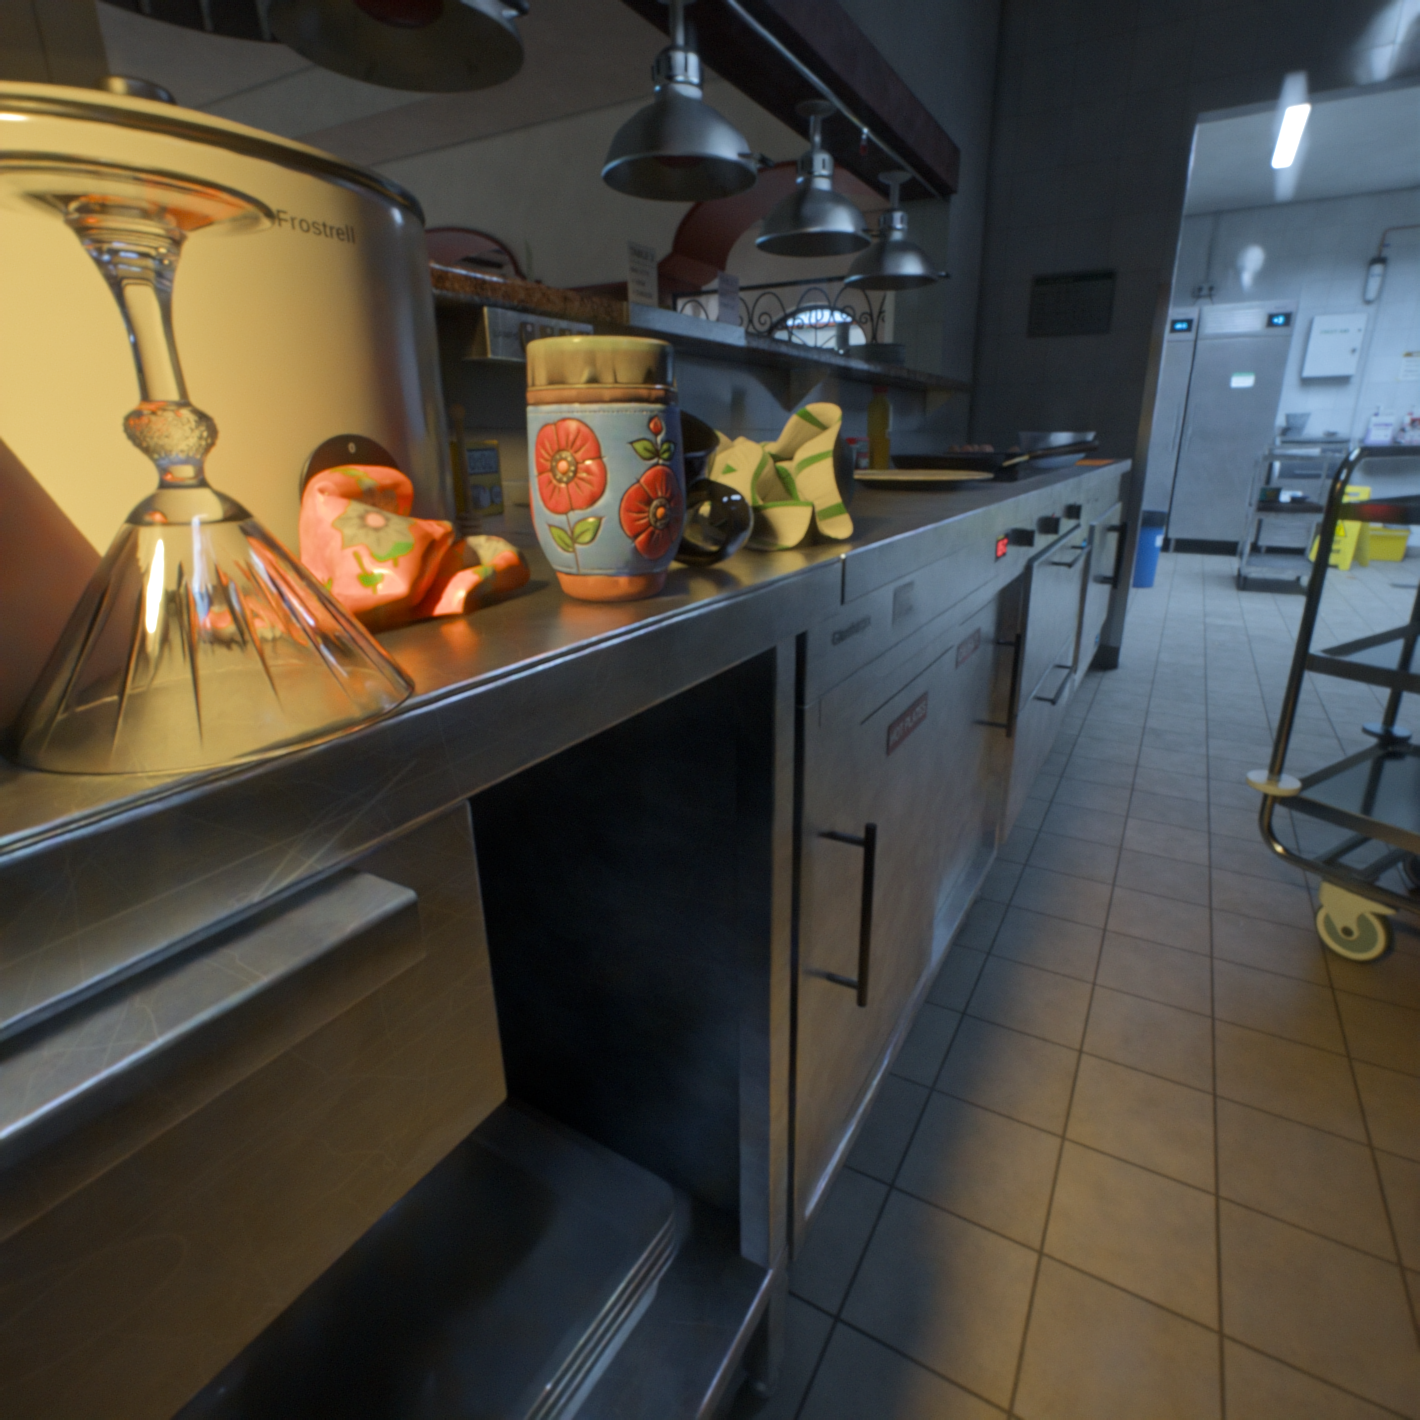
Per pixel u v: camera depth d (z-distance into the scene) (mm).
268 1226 258
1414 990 1490
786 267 9143
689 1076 846
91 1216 211
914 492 1250
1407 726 2841
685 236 6570
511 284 1003
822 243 2330
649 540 411
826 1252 1016
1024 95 3134
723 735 700
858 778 810
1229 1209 1070
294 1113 260
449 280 921
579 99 6374
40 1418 207
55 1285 206
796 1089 776
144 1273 225
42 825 184
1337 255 6466
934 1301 957
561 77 5985
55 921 189
